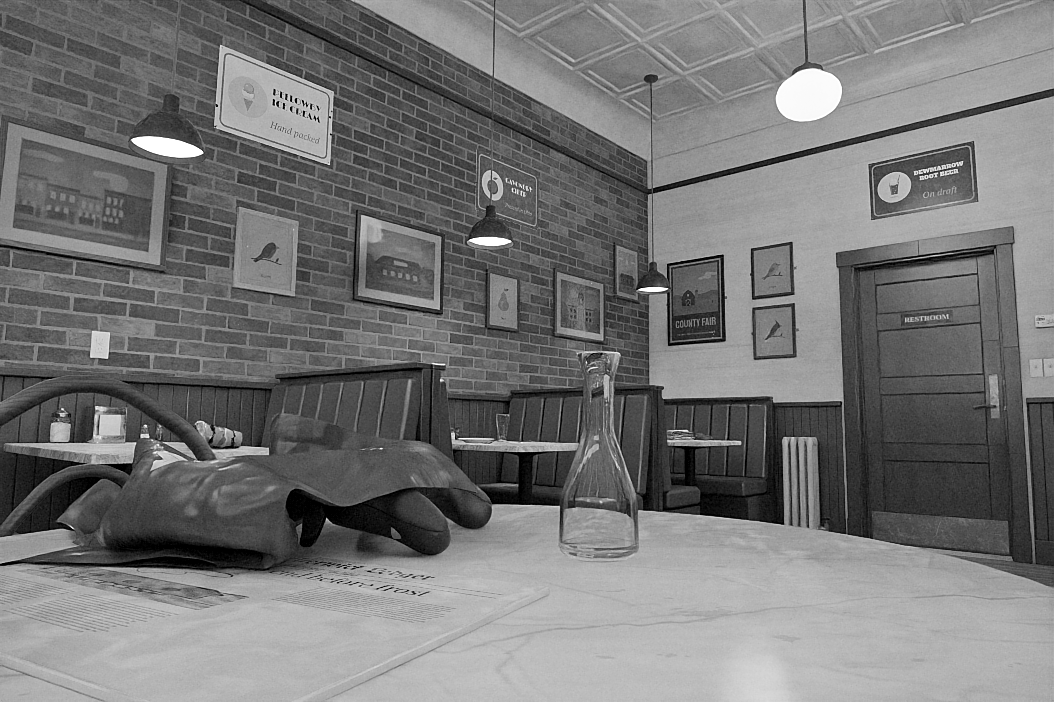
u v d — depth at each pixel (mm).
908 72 5019
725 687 234
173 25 3278
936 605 344
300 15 3809
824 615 326
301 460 459
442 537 461
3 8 2759
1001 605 344
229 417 3355
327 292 3831
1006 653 269
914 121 4992
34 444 2549
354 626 287
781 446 5425
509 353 4912
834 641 286
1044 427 4313
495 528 599
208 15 3413
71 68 2938
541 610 332
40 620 286
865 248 5119
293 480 414
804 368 5371
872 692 230
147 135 2495
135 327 3072
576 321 5501
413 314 4282
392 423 2757
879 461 5049
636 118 6116
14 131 2754
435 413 2827
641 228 6362
